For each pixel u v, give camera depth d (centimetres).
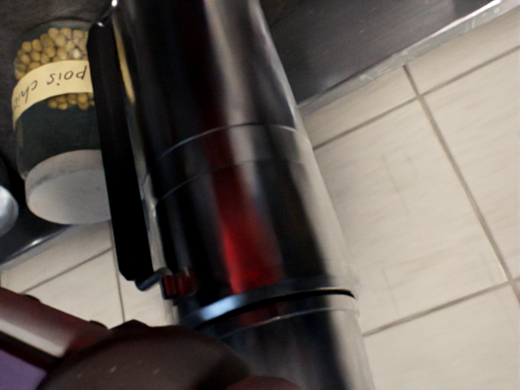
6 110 46.3
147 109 28.6
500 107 37.2
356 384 22.5
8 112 46.6
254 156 25.6
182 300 24.0
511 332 32.7
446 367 33.8
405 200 38.3
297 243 23.7
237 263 23.0
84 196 36.8
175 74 28.1
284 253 23.2
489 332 33.3
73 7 38.8
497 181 35.8
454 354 33.8
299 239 23.8
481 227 35.4
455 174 37.3
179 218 25.1
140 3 31.2
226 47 28.7
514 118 36.6
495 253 34.6
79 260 51.3
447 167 37.7
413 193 38.2
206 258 23.6
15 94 37.9
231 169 25.1
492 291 33.9
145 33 30.2
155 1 30.6
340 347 22.9
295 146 27.3
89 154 34.5
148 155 27.9
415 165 38.8
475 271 34.7
